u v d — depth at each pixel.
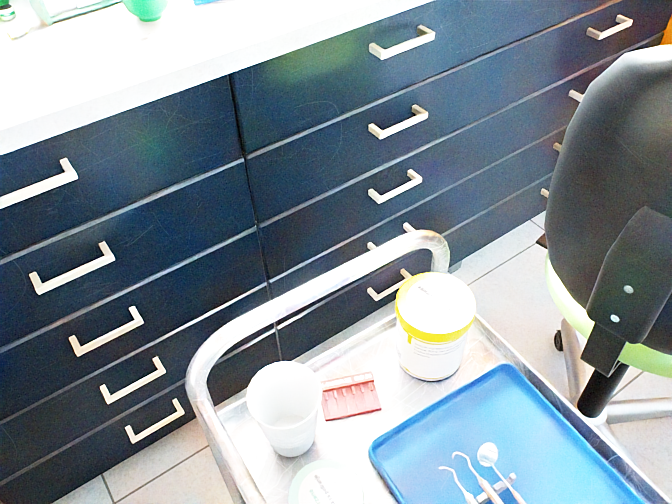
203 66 0.753
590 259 0.727
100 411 1.058
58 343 0.904
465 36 1.034
